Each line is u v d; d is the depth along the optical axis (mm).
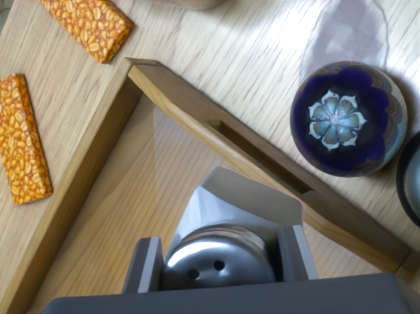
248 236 212
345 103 372
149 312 155
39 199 575
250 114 472
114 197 524
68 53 546
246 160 408
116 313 155
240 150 415
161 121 497
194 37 488
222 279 203
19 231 590
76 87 544
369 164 382
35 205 578
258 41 464
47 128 563
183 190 493
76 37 523
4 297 546
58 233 536
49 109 561
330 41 438
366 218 430
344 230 386
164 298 160
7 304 545
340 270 439
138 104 506
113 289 532
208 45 483
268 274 201
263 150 442
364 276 161
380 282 157
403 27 415
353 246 387
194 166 487
